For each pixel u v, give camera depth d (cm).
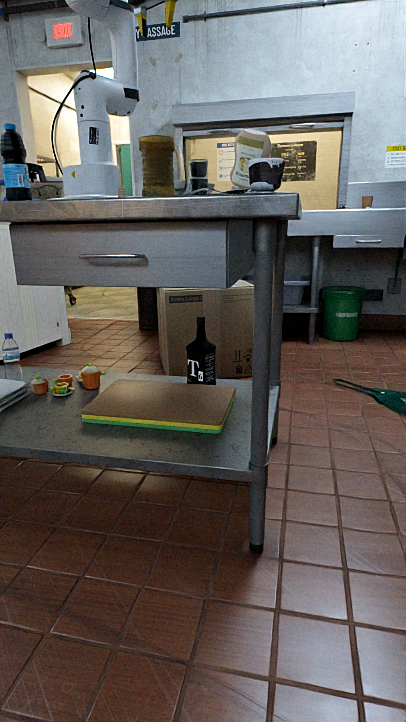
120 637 93.9
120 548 119.7
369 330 356.8
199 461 113.6
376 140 319.4
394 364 270.7
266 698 81.3
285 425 191.1
